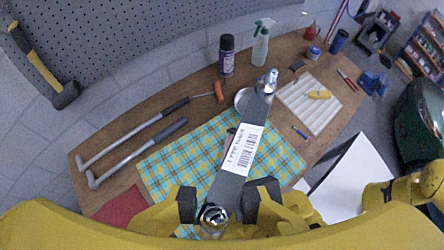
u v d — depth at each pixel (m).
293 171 0.546
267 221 0.073
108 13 0.299
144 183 0.500
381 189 0.386
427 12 1.200
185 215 0.078
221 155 0.565
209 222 0.065
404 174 1.263
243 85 0.718
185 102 0.639
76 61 0.321
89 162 0.491
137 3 0.334
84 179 0.476
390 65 2.401
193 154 0.562
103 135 0.572
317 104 0.687
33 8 0.122
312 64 0.823
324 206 0.455
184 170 0.533
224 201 0.090
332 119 0.659
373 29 2.547
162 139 0.567
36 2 0.119
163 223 0.066
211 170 0.539
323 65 0.830
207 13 0.509
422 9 1.289
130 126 0.600
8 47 0.109
